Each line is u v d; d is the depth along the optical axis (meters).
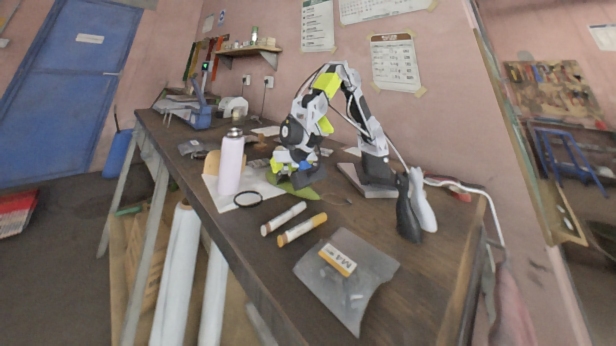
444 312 0.280
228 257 0.367
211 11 3.185
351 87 0.668
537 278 0.531
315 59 1.312
